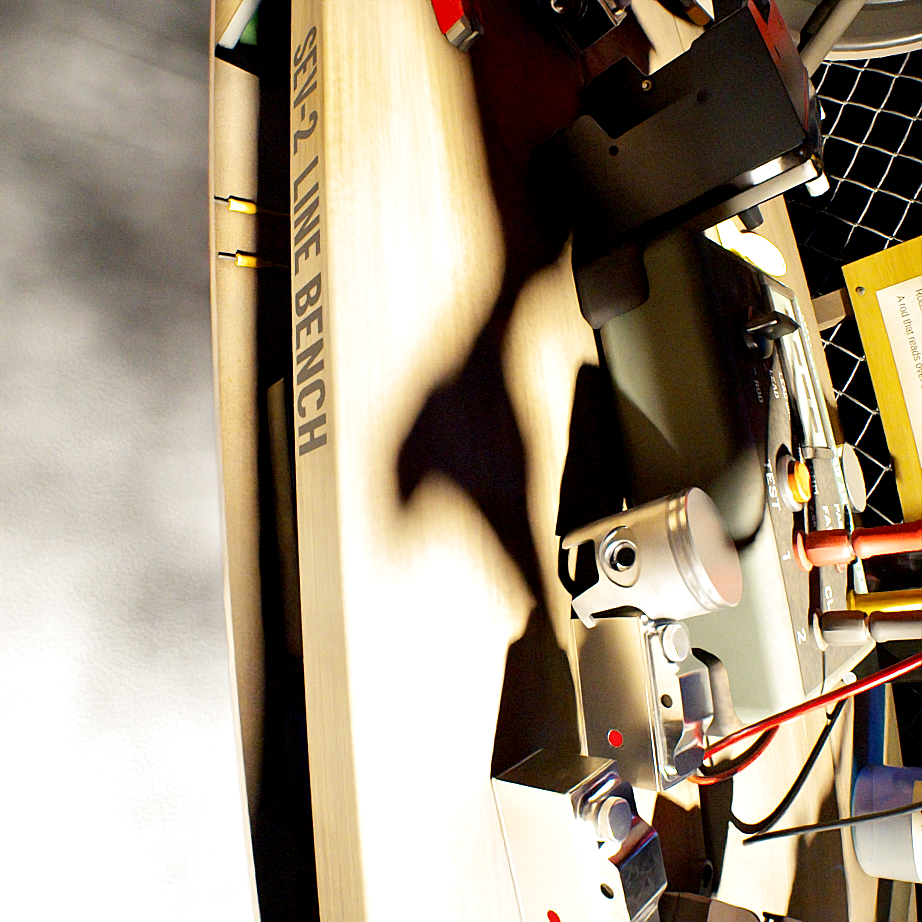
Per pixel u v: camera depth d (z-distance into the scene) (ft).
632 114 1.021
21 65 0.309
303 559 0.567
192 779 0.293
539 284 0.796
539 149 0.879
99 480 0.297
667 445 0.749
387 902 0.462
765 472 0.701
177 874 0.277
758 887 0.843
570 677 0.665
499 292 0.735
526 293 0.772
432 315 0.649
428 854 0.497
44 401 0.288
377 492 0.550
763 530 0.673
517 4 0.951
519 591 0.642
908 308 1.549
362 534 0.529
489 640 0.599
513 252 0.773
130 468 0.309
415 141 0.696
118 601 0.291
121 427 0.310
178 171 0.363
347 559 0.516
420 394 0.611
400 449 0.579
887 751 1.376
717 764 0.831
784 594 0.667
